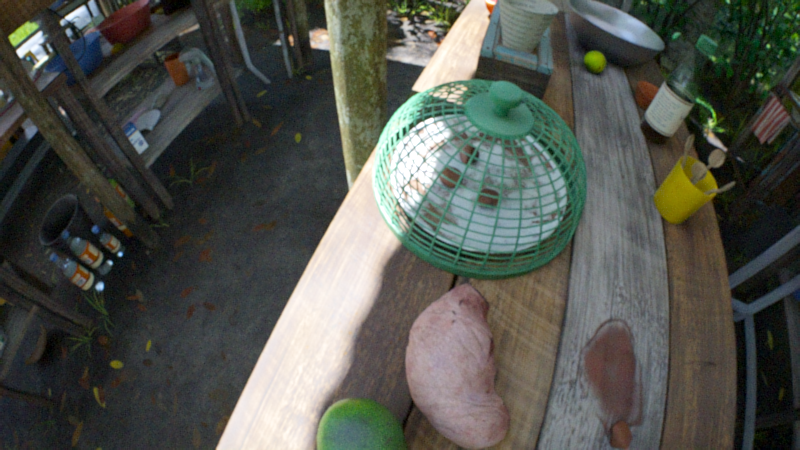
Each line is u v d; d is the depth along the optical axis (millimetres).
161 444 843
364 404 197
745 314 999
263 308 1164
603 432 234
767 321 1069
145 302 1139
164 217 1375
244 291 1196
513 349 283
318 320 296
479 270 310
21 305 695
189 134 1698
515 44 385
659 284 316
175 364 1016
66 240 1033
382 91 464
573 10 565
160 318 1109
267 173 1523
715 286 311
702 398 237
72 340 999
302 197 1446
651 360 268
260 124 1720
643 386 254
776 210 1126
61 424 784
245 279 1224
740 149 1633
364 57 399
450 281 320
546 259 319
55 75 679
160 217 1375
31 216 1360
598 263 332
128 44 1051
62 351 960
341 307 304
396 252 337
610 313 300
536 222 349
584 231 355
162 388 959
